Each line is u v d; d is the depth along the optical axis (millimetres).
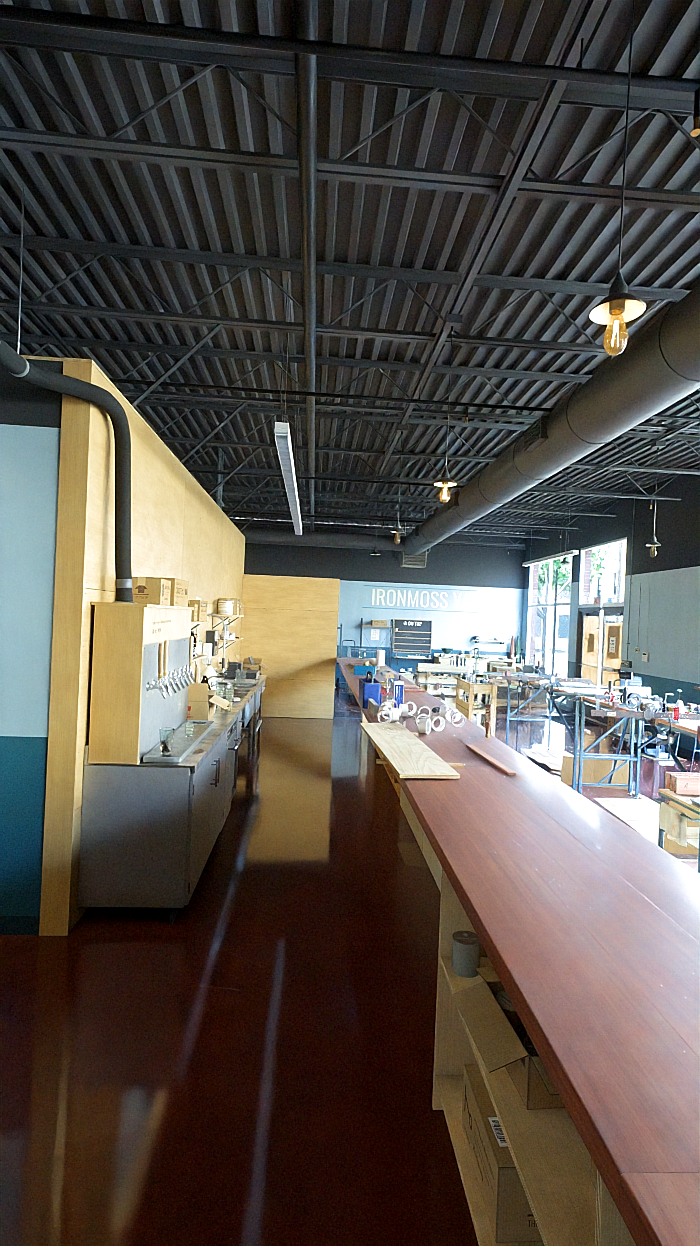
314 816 5504
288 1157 2050
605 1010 1136
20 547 3336
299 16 1910
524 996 1166
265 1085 2353
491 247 3968
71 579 3343
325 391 6596
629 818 5823
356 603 15888
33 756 3348
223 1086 2340
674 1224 738
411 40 2585
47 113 3102
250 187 3501
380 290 4594
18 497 3333
